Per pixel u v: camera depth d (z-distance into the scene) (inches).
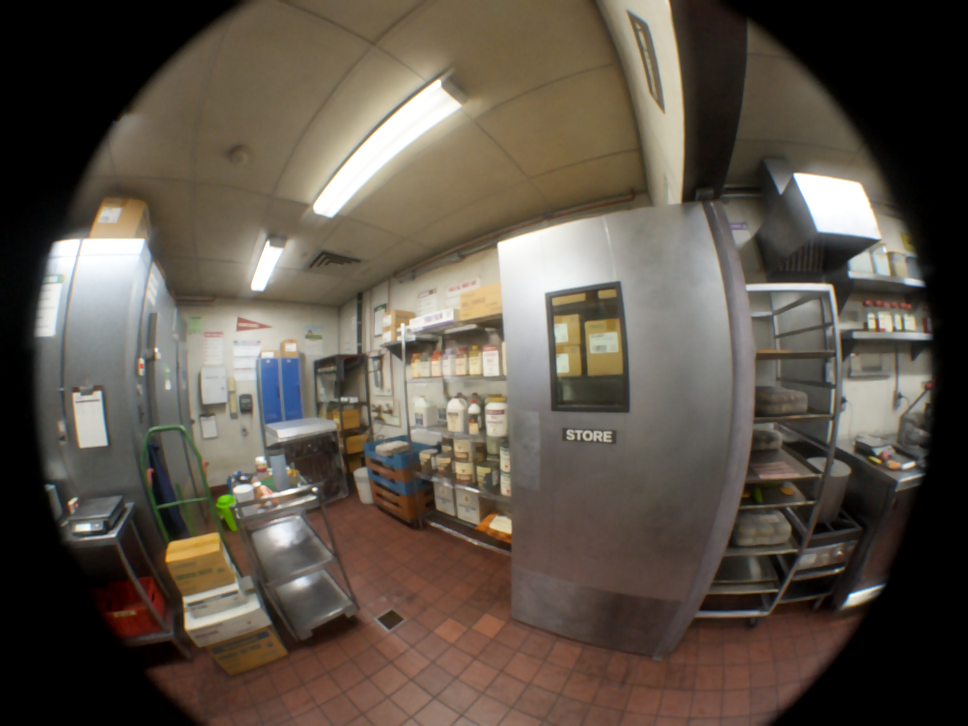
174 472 36.88
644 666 22.10
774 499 22.83
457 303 91.94
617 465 31.25
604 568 31.60
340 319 151.22
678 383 26.38
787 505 19.21
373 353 125.21
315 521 80.68
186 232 36.07
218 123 14.31
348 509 94.28
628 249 28.58
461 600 49.37
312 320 136.50
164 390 38.40
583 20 10.07
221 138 17.84
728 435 22.36
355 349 138.79
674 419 26.76
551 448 36.97
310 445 92.16
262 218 48.41
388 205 60.02
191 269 54.57
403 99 26.46
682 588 23.65
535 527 38.83
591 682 22.35
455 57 18.87
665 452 27.41
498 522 69.27
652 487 28.26
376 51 15.10
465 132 36.89
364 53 14.90
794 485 22.80
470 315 66.91
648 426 28.80
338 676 22.24
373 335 126.25
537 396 37.98
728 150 12.18
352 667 25.43
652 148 27.63
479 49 17.51
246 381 102.98
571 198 60.34
